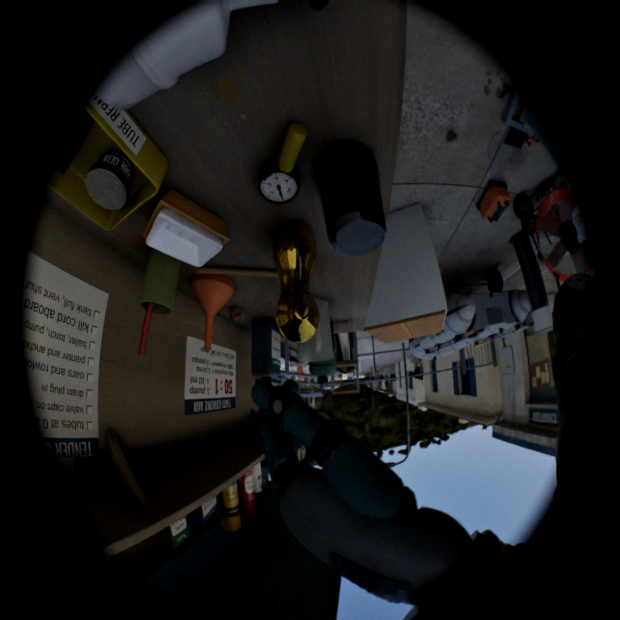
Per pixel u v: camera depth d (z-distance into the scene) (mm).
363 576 51
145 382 378
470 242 1710
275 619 215
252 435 857
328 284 551
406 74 555
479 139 735
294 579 355
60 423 145
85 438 191
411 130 829
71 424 168
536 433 1925
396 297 1353
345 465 78
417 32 357
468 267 2197
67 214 168
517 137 583
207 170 212
